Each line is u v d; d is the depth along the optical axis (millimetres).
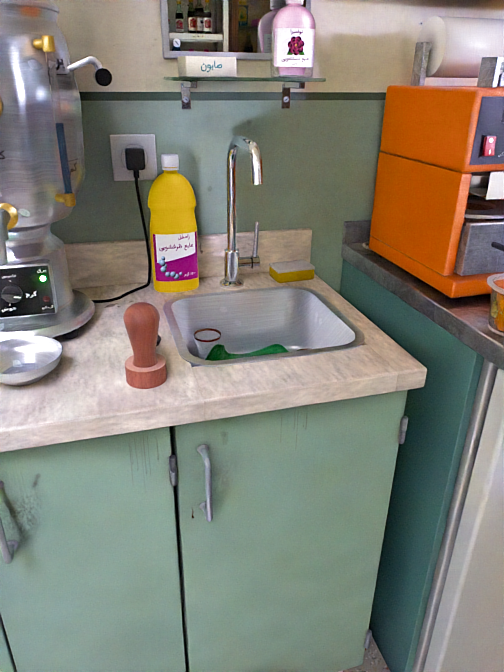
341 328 961
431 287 979
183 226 1026
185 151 1057
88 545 809
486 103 800
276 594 979
